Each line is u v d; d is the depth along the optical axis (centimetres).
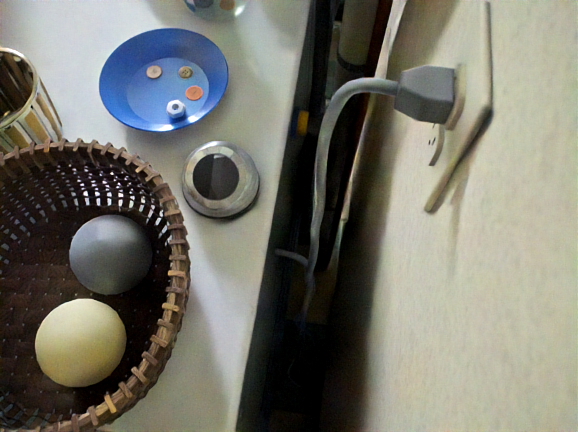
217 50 55.6
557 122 16.7
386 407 39.7
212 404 43.0
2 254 47.9
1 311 45.9
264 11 61.4
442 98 27.1
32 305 46.2
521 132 19.8
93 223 42.2
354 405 60.0
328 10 62.5
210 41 56.0
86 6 61.8
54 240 48.8
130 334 45.1
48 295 46.6
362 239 78.9
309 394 130.2
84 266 41.0
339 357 91.4
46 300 46.4
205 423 42.4
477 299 22.1
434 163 31.7
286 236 85.7
